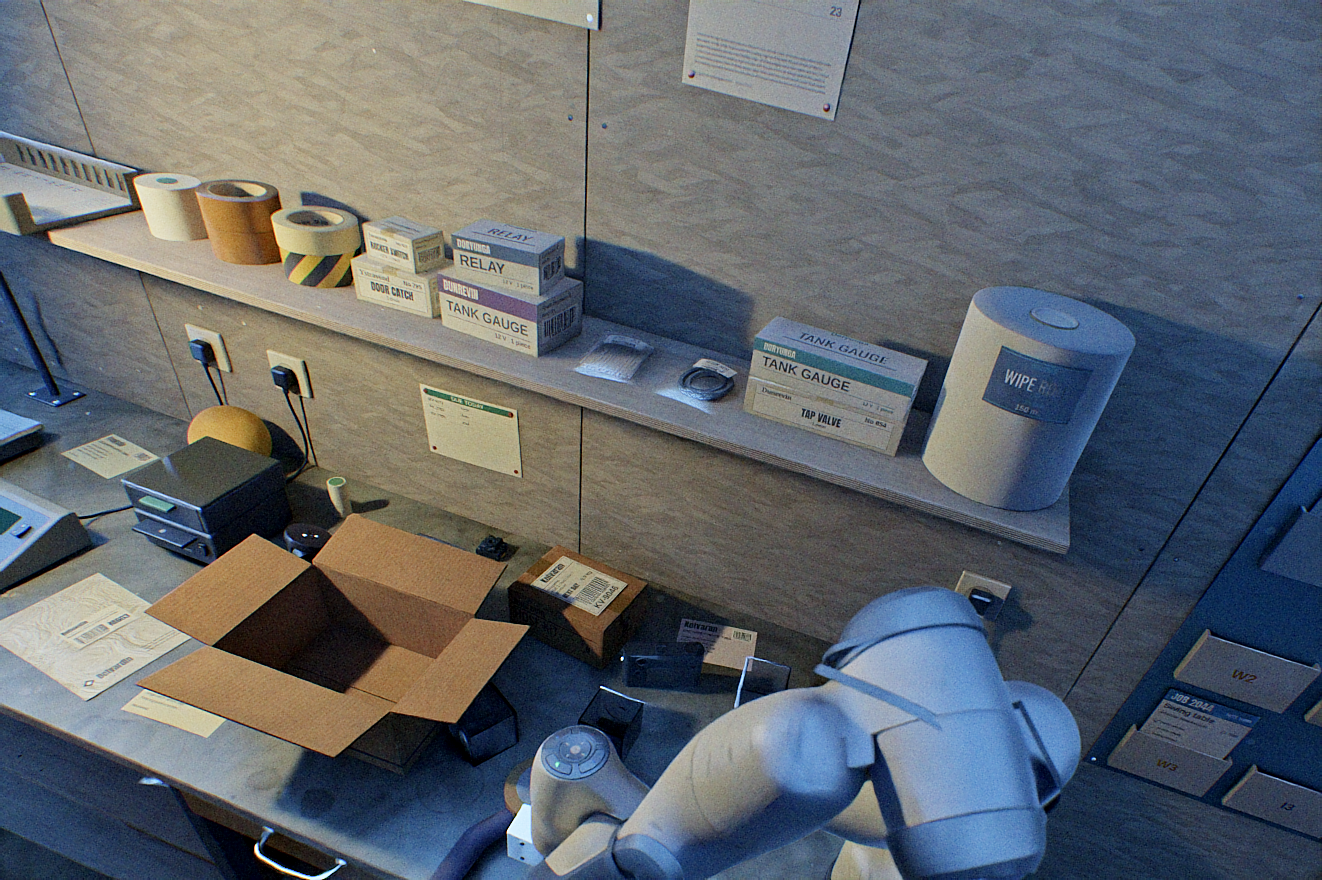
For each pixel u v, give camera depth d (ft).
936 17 2.865
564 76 3.408
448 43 3.484
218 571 3.818
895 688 1.691
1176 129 2.834
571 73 3.392
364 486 5.388
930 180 3.191
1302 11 2.550
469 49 3.470
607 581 4.522
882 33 2.947
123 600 4.263
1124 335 2.939
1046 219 3.139
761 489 4.386
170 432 5.527
